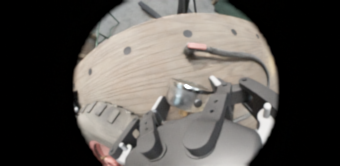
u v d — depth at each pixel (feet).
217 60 0.521
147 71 0.510
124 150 0.191
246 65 0.535
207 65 0.523
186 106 0.336
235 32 0.493
